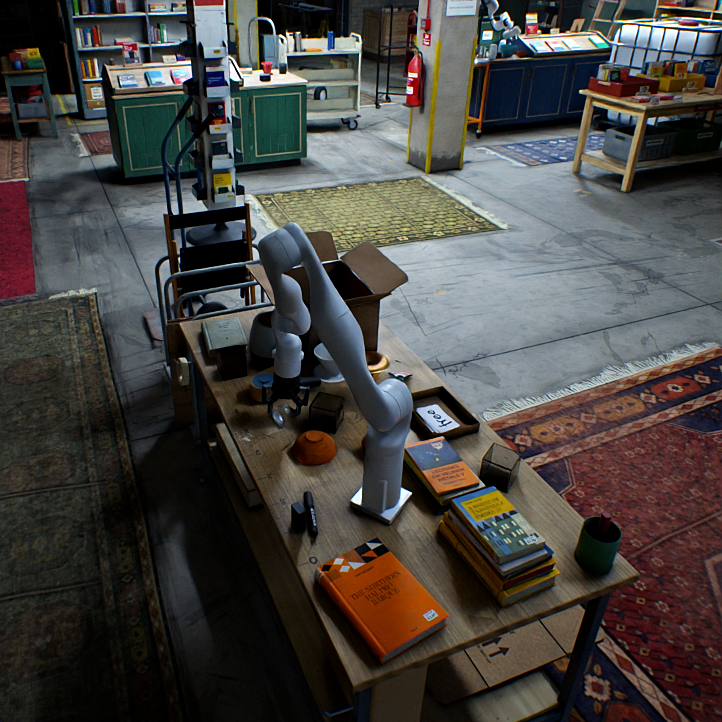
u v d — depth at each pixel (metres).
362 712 1.368
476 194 5.989
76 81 8.574
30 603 2.282
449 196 5.935
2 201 5.881
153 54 8.826
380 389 1.489
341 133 7.950
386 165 6.789
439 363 3.579
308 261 1.491
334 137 7.786
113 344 3.768
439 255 4.820
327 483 1.726
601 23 10.495
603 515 1.437
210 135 4.682
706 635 2.162
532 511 1.637
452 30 5.952
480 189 6.109
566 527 1.591
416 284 4.411
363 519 1.617
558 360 3.598
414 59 6.142
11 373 3.512
